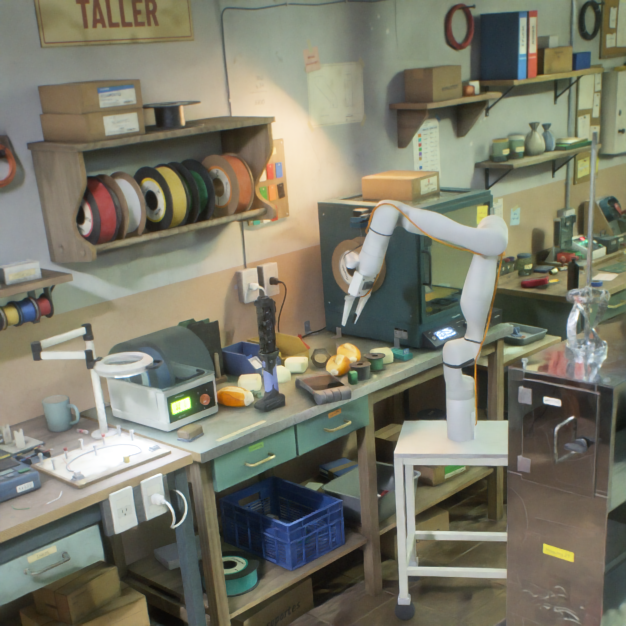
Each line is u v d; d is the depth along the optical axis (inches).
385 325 148.15
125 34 122.61
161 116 123.02
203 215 129.93
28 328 123.25
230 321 146.25
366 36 151.76
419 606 145.47
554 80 188.92
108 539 137.56
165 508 111.16
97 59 121.08
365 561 147.11
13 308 114.04
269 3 137.34
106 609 119.26
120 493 106.19
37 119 117.49
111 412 129.97
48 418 120.50
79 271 126.39
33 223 120.33
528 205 192.84
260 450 123.03
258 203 136.45
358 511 148.13
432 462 131.39
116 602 120.62
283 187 146.60
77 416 120.41
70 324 127.33
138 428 124.06
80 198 115.15
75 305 127.17
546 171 194.38
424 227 117.82
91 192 116.17
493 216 118.91
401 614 141.87
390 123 160.09
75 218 117.47
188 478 120.54
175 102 126.64
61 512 101.91
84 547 105.92
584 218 204.99
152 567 140.66
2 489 102.84
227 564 135.59
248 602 130.48
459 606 144.81
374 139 158.38
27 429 122.64
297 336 149.76
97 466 109.36
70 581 117.64
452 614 143.00
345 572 155.77
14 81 114.40
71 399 130.14
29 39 114.46
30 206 119.52
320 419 129.46
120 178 121.45
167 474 111.67
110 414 129.30
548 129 184.06
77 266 126.02
